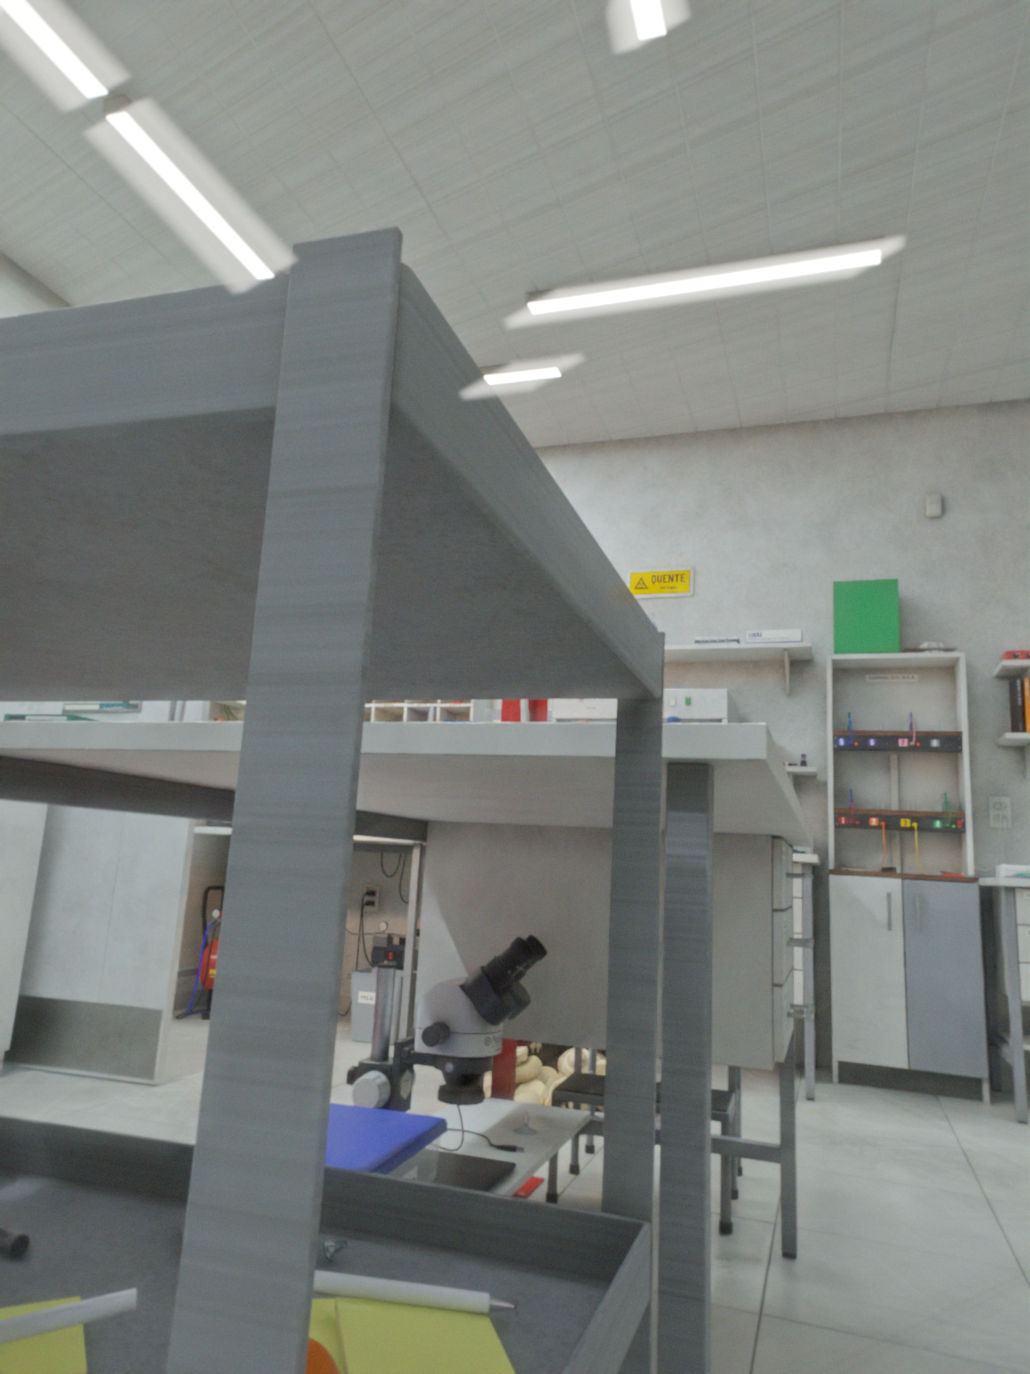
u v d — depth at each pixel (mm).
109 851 3111
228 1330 196
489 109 2665
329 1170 608
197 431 255
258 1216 198
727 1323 1569
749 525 4311
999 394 4023
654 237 3146
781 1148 1892
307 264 244
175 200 3109
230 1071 207
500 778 872
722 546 4331
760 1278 1753
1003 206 2944
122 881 3072
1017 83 2511
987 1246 1995
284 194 3046
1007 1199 2308
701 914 648
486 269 3357
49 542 357
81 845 3150
